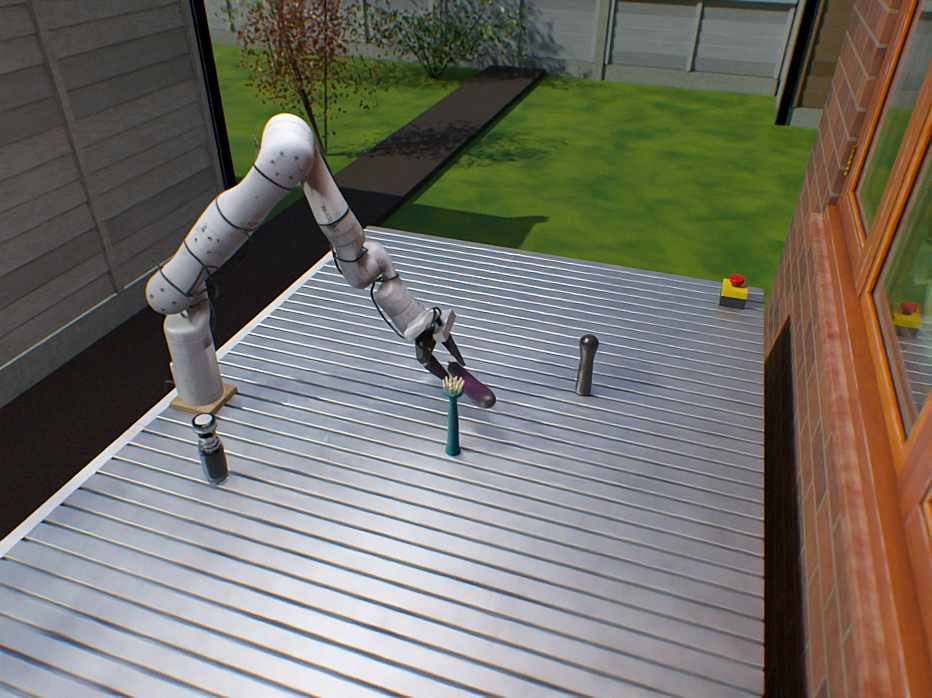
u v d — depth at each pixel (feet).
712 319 6.499
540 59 24.939
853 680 3.201
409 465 4.887
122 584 4.056
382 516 4.503
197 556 4.225
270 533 4.375
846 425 3.963
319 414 5.366
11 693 3.520
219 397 5.374
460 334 6.253
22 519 7.723
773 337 8.018
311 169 4.406
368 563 4.195
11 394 9.630
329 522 4.453
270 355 5.956
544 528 4.429
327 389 5.579
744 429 5.229
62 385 9.701
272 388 5.613
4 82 8.731
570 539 4.359
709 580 4.118
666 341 6.190
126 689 3.542
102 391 9.600
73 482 4.732
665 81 23.952
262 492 4.659
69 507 4.588
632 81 24.303
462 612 3.926
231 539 4.333
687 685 3.588
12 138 8.950
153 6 10.670
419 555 4.247
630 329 6.356
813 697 3.741
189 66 11.653
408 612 3.945
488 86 23.042
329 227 4.558
